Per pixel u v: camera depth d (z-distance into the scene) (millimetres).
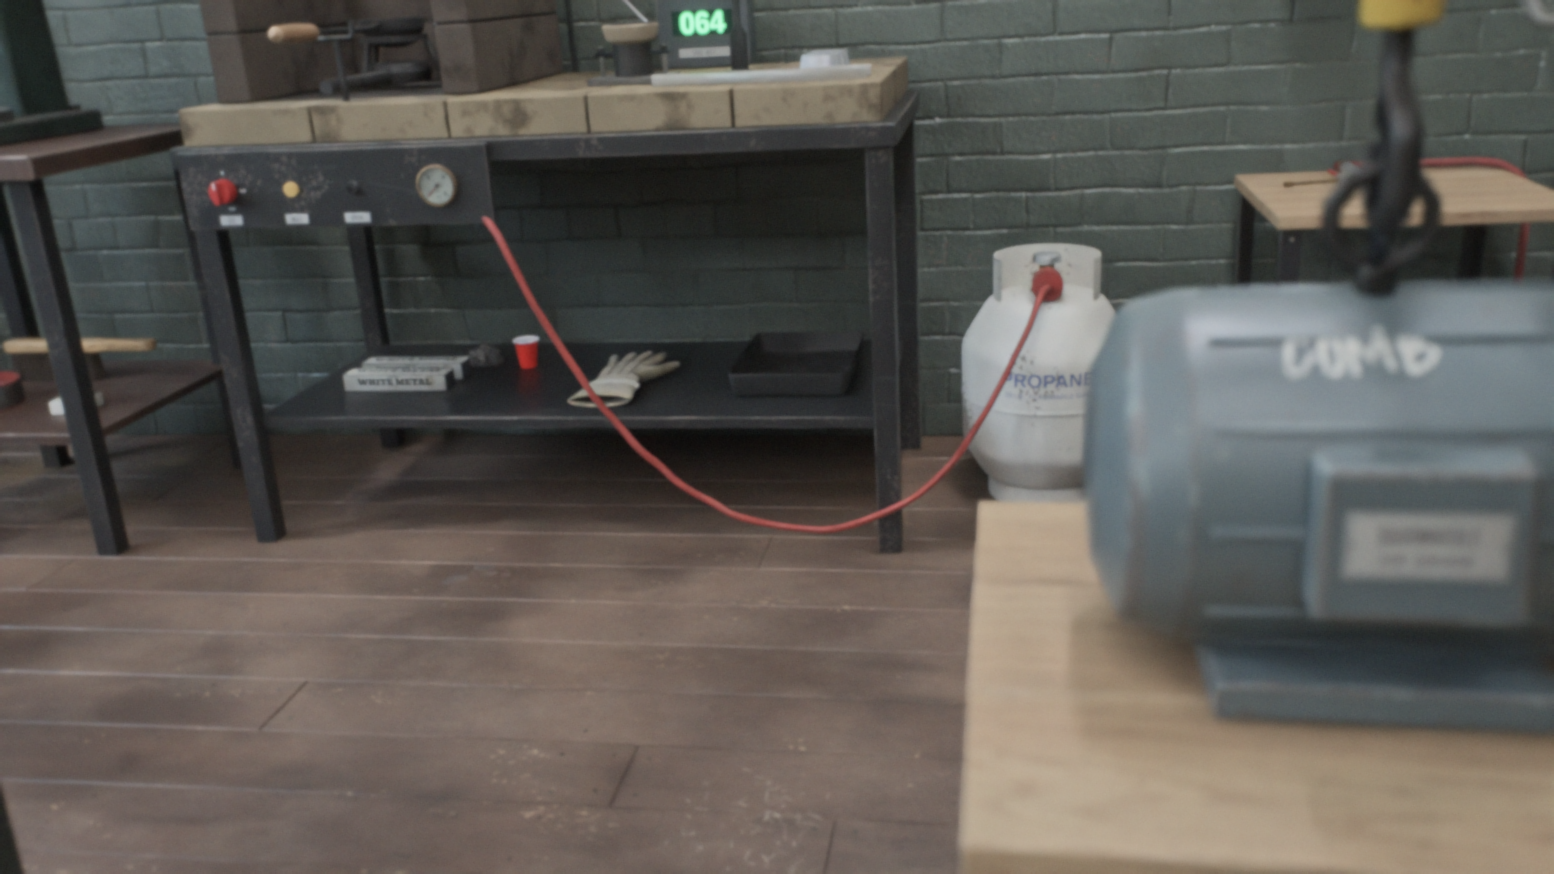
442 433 3077
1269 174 2525
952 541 2341
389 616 2185
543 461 2864
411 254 2944
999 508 1054
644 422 2338
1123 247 2680
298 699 1945
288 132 2243
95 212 3040
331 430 3123
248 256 3012
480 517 2576
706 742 1769
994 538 999
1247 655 765
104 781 1769
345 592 2286
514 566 2347
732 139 2109
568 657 2017
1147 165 2621
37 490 2873
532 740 1801
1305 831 650
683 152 2129
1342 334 711
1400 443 684
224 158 2249
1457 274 2593
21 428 2484
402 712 1891
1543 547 678
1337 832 648
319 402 2537
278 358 3084
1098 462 752
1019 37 2584
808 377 2376
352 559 2419
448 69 2241
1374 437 686
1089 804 679
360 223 2246
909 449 2805
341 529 2560
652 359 2609
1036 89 2609
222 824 1659
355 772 1751
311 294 3017
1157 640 838
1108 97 2592
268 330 3064
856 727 1783
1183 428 705
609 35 2262
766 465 2762
